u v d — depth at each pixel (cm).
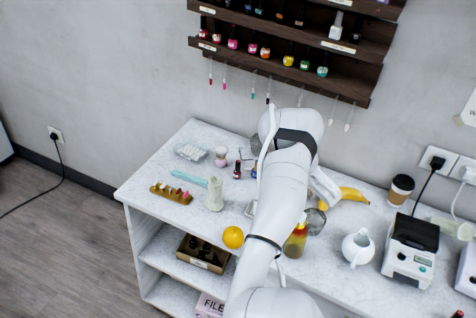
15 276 192.0
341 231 122.5
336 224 124.3
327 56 110.8
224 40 127.4
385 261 109.9
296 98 131.5
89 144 205.3
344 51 104.2
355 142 131.5
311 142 61.3
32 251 202.0
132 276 195.4
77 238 208.9
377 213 128.7
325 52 110.6
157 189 128.8
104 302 185.3
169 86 154.8
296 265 112.8
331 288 108.5
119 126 184.8
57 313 180.5
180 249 156.2
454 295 109.8
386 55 110.3
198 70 143.4
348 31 109.8
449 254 119.3
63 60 174.3
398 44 107.2
